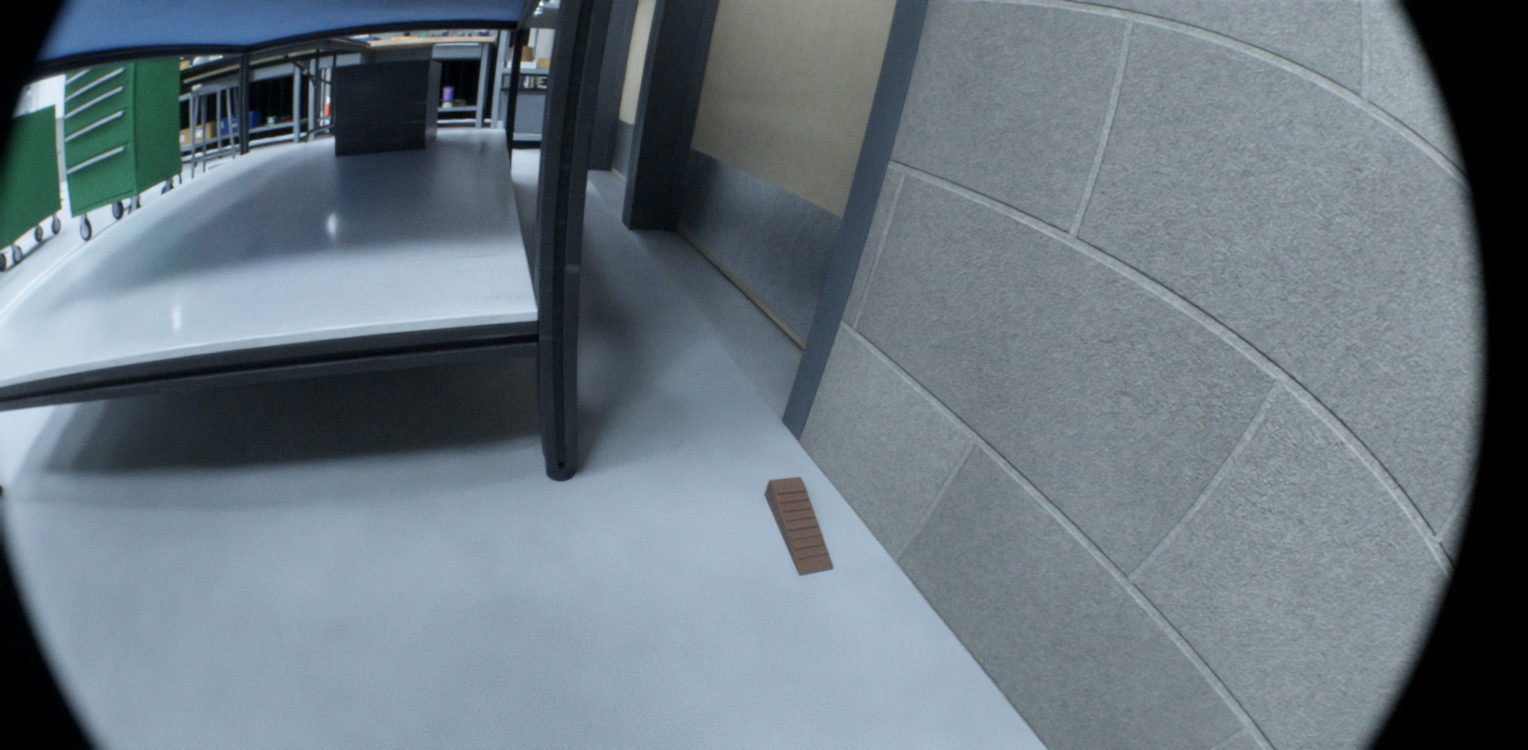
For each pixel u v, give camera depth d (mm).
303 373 300
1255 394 168
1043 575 322
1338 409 104
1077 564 293
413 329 342
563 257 389
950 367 423
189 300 263
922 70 401
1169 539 221
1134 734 197
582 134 331
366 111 926
